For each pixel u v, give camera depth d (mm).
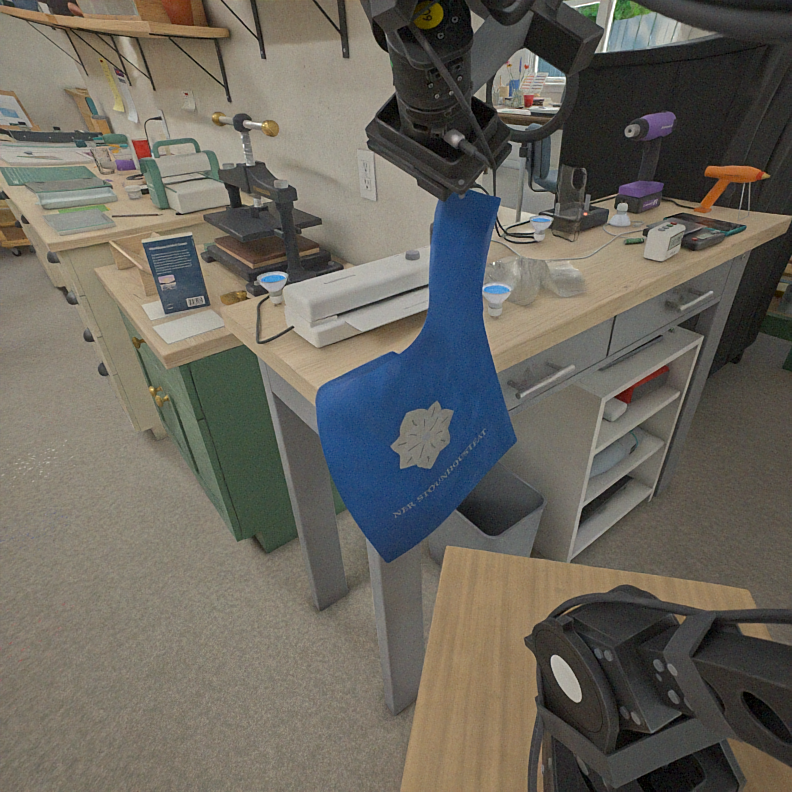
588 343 959
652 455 1573
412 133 406
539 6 396
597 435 1177
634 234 1148
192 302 1257
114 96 2905
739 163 1397
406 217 1228
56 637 1339
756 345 2468
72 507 1713
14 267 3707
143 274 1321
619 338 1027
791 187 1725
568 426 1219
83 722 1178
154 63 2202
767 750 247
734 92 1258
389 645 984
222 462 1291
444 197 448
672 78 1337
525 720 457
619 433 1274
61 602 1419
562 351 913
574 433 1212
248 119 1290
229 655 1274
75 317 2980
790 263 2680
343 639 1300
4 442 2020
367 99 1179
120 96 2813
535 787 360
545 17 392
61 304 3145
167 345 1116
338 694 1188
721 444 1875
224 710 1168
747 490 1681
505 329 784
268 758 1089
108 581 1466
